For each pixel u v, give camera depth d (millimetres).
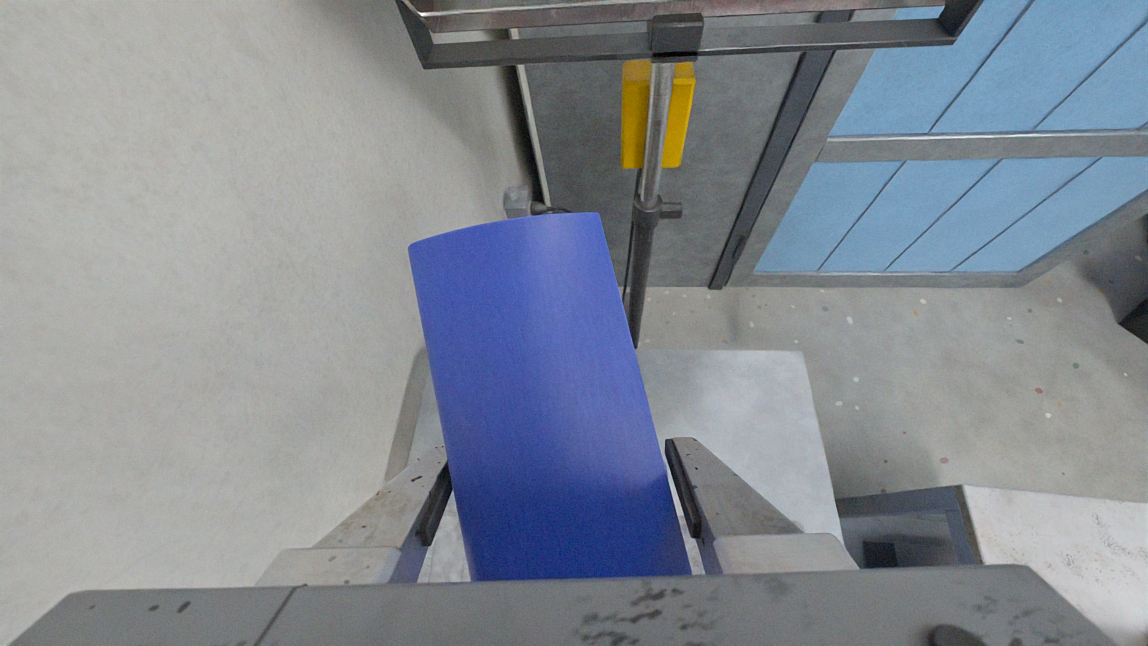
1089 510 482
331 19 332
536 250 100
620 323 104
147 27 201
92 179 180
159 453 209
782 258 1211
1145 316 1141
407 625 50
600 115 812
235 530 252
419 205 487
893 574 54
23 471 160
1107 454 1047
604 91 767
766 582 54
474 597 53
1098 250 1321
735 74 726
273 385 280
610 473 94
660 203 560
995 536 478
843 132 823
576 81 752
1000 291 1281
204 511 233
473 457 92
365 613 52
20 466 159
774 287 1350
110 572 188
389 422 427
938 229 1064
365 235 382
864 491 1053
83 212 178
